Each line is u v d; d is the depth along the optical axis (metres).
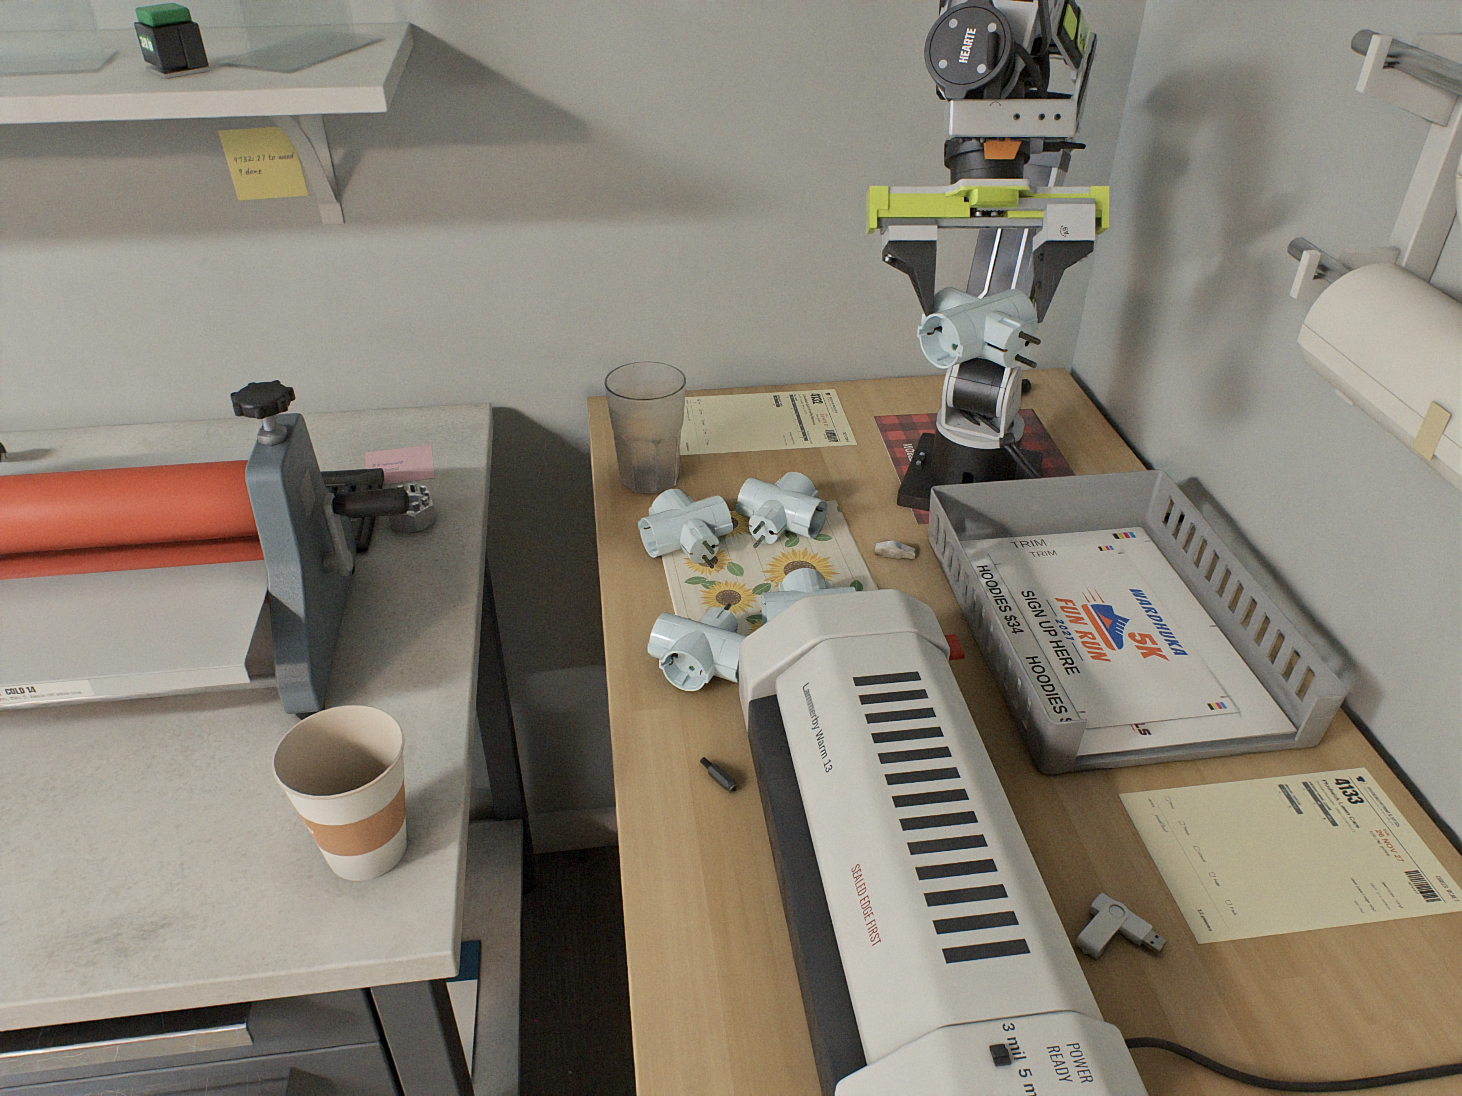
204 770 0.921
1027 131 0.800
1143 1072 0.720
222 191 1.245
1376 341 0.759
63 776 0.914
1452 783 0.892
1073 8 0.927
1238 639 1.054
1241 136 1.105
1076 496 1.184
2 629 0.885
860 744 0.808
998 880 0.713
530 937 1.829
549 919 1.857
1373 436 0.952
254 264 1.298
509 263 1.340
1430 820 0.888
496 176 1.278
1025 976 0.659
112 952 0.784
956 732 0.820
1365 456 0.963
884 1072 0.635
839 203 1.353
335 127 1.223
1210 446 1.205
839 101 1.282
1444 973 0.779
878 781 0.779
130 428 1.362
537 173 1.282
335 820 0.778
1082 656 1.030
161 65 0.973
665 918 0.810
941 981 0.656
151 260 1.279
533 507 1.548
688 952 0.788
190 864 0.845
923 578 1.134
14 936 0.794
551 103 1.239
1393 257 0.864
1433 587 0.896
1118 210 1.368
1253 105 1.082
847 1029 0.692
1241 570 1.048
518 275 1.350
